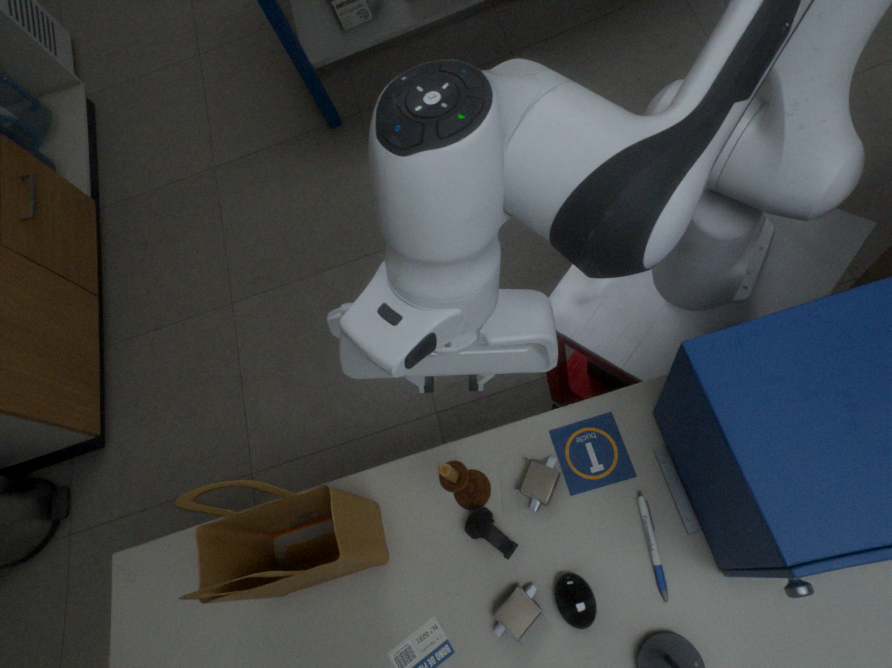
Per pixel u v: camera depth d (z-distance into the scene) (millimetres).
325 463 1776
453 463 790
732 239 843
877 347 577
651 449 874
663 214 354
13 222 1828
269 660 888
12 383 1634
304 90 2337
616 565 831
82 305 1982
